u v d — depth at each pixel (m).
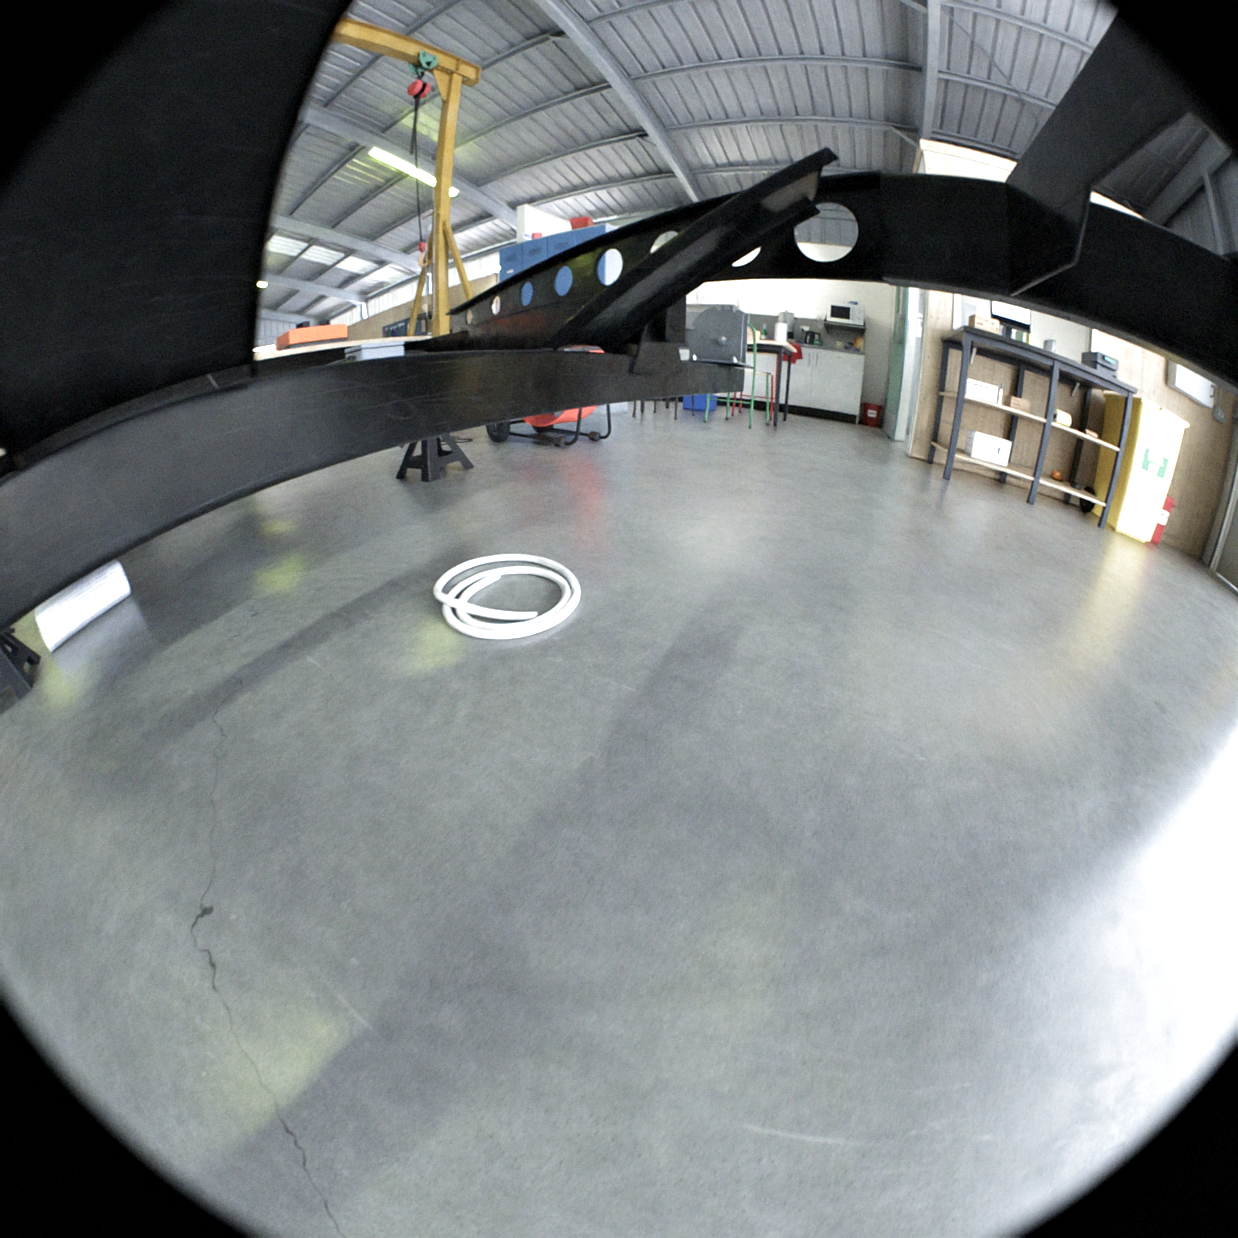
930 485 1.848
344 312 8.649
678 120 2.863
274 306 7.428
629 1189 0.085
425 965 0.243
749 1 1.013
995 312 1.793
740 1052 0.191
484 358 0.353
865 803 0.398
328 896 0.277
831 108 2.147
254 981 0.170
